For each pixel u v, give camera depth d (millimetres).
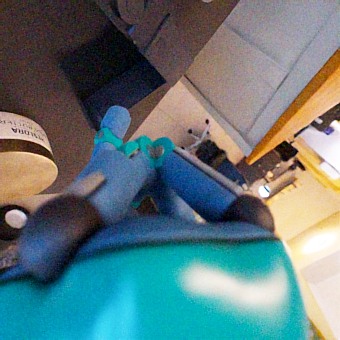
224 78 660
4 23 128
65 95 186
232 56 589
